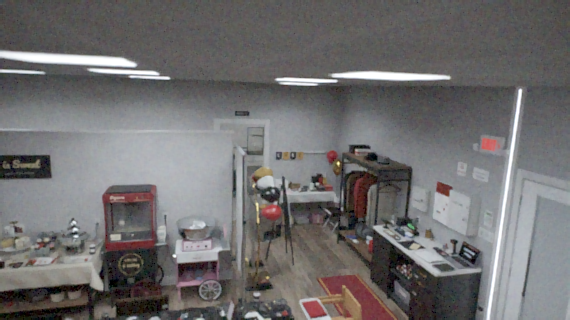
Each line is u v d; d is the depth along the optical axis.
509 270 3.980
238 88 7.734
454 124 4.795
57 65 3.031
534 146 3.688
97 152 4.909
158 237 4.930
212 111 7.681
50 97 6.879
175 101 7.459
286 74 3.069
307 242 7.194
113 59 1.798
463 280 4.310
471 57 1.185
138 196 4.671
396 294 5.210
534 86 3.664
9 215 4.773
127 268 4.794
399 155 6.057
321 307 3.620
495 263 4.162
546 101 3.559
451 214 4.641
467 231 4.405
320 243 7.171
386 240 5.285
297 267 6.165
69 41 1.169
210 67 2.419
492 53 1.056
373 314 4.928
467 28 0.683
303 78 3.902
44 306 4.452
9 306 4.419
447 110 4.921
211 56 1.537
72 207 4.951
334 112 8.379
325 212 8.754
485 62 1.337
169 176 5.205
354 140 7.697
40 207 4.850
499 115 4.099
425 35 0.782
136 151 5.033
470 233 4.413
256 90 7.838
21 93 6.749
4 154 4.637
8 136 4.613
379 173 5.557
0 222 4.681
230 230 5.578
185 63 2.089
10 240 4.557
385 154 6.488
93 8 0.631
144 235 4.792
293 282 5.680
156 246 5.184
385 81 3.887
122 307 3.603
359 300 5.247
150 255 4.841
